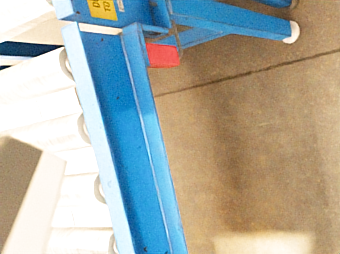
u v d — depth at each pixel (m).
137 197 0.536
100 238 0.514
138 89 0.543
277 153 1.060
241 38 1.040
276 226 1.116
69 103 1.473
